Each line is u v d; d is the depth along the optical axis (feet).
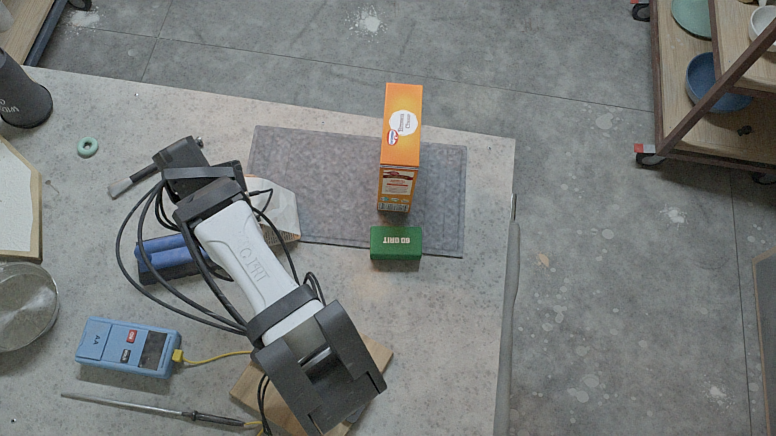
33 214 3.411
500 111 7.212
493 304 3.353
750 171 7.011
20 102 3.483
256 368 3.122
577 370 6.016
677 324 6.241
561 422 5.811
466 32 7.673
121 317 3.248
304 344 1.891
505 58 7.531
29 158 3.611
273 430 3.048
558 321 6.211
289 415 3.035
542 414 5.835
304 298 1.849
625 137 7.132
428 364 3.209
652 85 7.451
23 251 3.322
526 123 7.158
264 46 7.471
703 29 6.959
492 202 3.604
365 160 3.670
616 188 6.854
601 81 7.445
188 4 7.697
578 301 6.304
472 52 7.549
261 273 1.942
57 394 3.076
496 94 7.308
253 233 2.061
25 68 3.869
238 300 3.310
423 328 3.285
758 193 6.897
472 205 3.591
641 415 5.862
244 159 3.659
